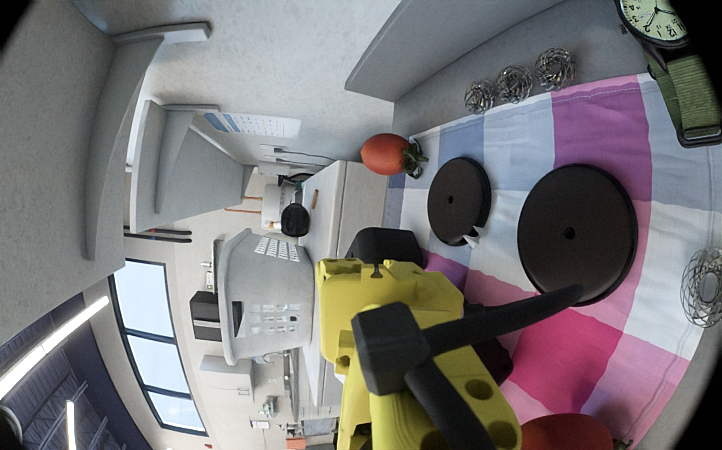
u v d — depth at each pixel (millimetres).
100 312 1826
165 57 207
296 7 159
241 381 2263
